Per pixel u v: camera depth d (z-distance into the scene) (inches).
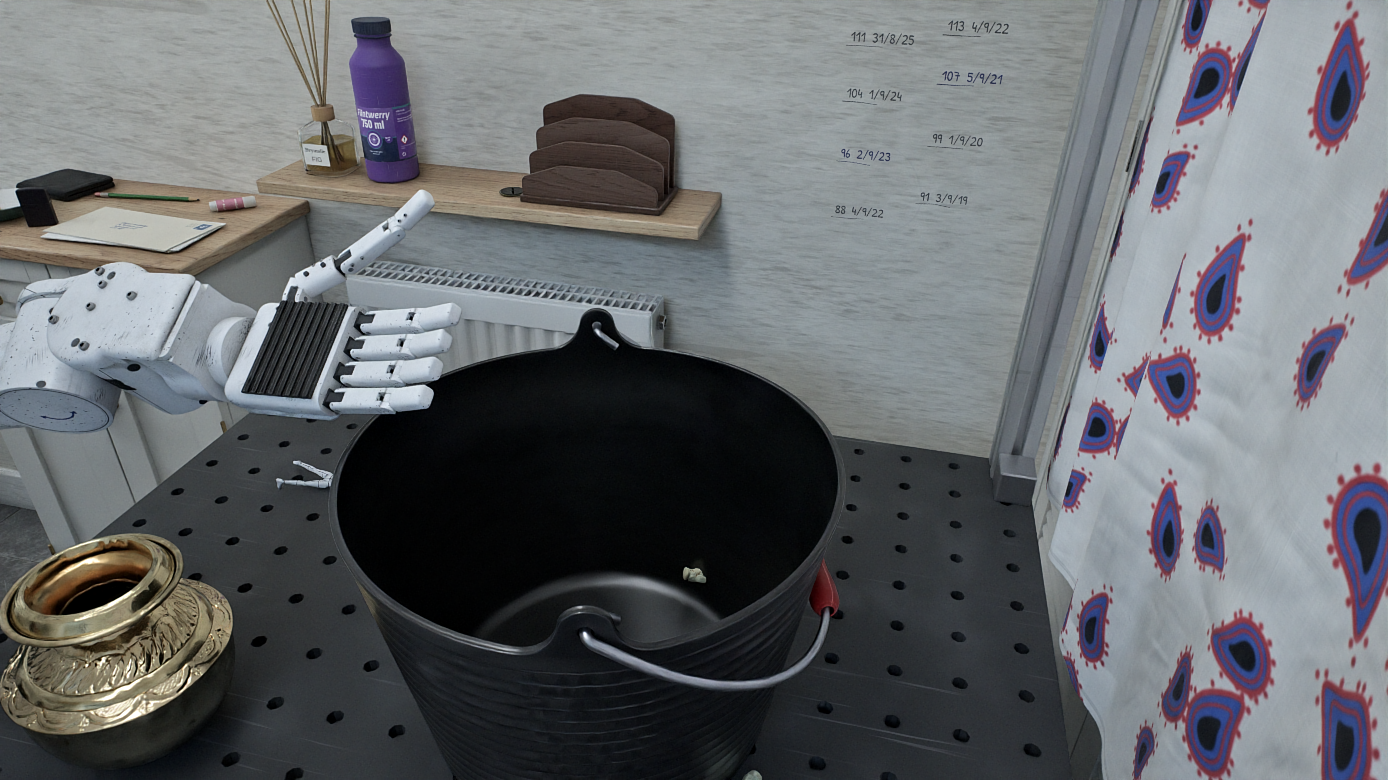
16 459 59.76
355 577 19.27
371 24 46.69
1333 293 16.54
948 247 49.27
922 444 55.91
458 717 20.56
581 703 18.82
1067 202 31.48
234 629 29.65
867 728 26.82
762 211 50.74
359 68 47.43
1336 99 17.65
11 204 54.50
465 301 53.82
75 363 23.75
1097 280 47.11
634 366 29.00
